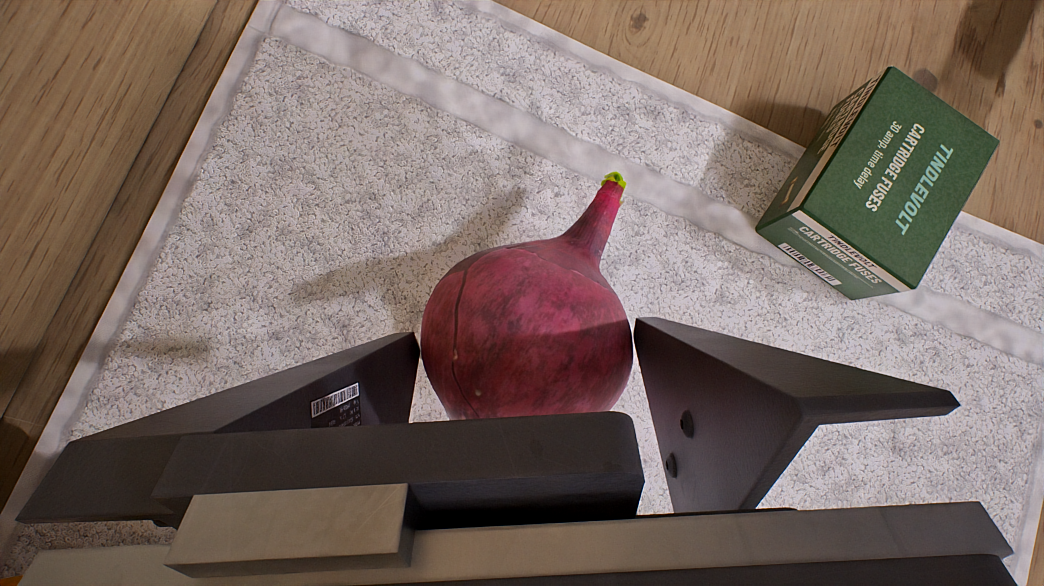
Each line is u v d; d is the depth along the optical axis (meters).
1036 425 0.216
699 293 0.211
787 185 0.213
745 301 0.212
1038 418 0.216
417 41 0.216
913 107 0.193
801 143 0.229
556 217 0.210
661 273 0.211
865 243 0.183
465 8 0.220
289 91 0.208
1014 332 0.221
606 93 0.220
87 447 0.059
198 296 0.194
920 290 0.220
